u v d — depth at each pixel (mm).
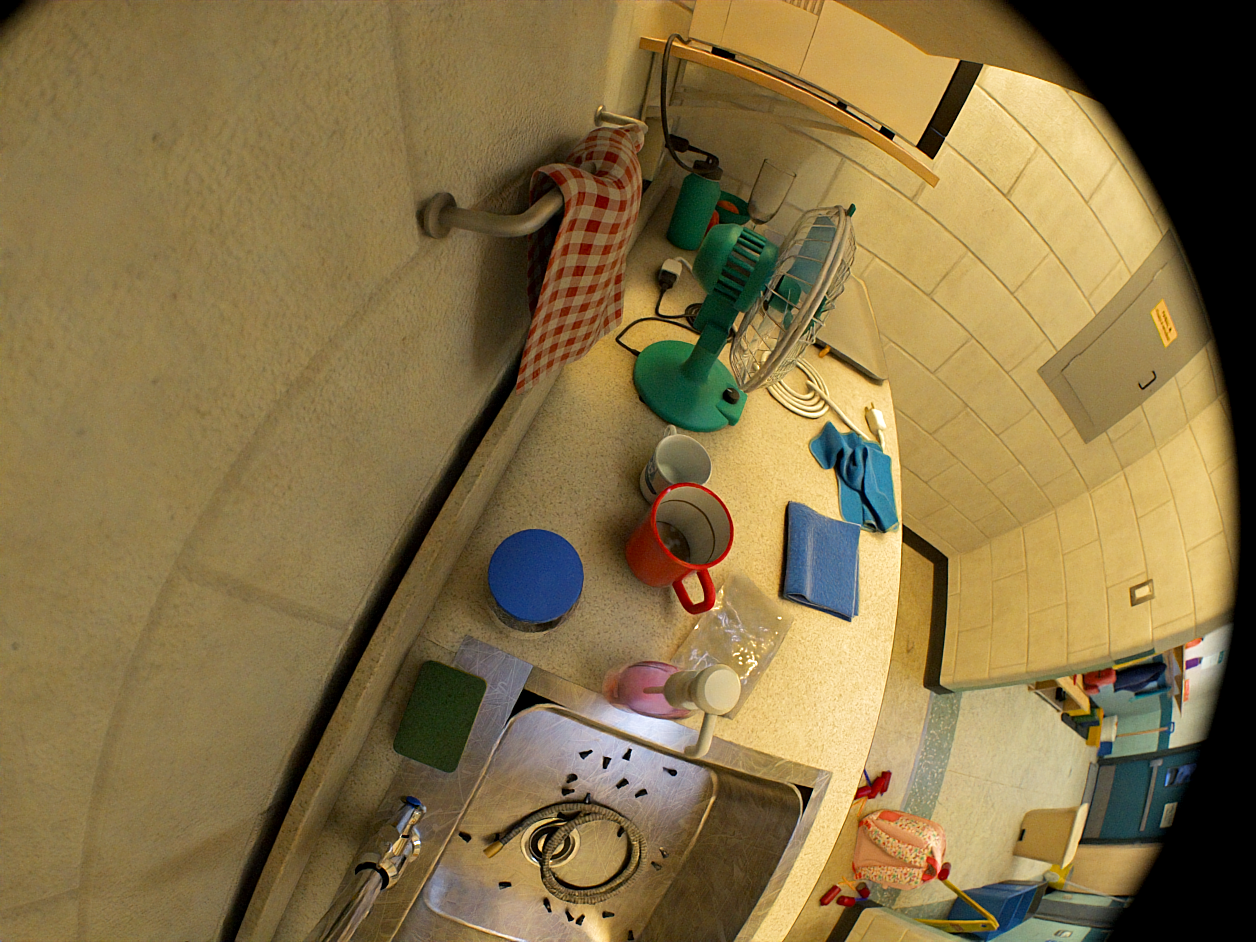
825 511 454
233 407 126
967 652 980
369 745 353
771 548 434
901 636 1258
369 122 101
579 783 503
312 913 275
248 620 182
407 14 68
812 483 468
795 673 383
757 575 422
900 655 1229
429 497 376
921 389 833
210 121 53
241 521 155
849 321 610
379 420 234
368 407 216
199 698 156
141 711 117
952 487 1007
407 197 150
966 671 946
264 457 154
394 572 369
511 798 494
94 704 90
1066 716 923
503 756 516
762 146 561
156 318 79
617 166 195
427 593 360
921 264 548
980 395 678
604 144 212
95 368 66
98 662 92
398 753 325
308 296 134
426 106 117
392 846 266
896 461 493
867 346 587
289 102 69
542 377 352
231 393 122
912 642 1247
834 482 471
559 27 134
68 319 52
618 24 177
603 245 237
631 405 495
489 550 426
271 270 110
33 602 63
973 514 1010
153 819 124
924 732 1092
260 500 162
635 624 402
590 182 189
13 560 54
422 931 364
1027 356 460
